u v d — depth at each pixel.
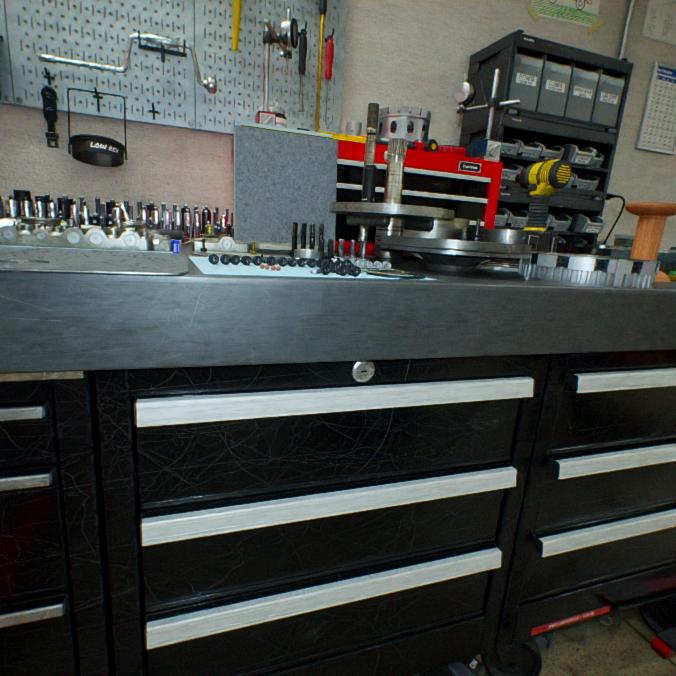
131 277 0.433
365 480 0.651
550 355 0.703
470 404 0.674
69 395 0.478
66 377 0.470
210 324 0.469
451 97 1.398
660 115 1.680
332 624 0.694
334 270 0.561
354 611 0.703
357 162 1.049
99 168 1.136
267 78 0.987
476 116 1.356
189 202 1.226
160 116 1.135
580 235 1.453
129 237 0.695
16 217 0.993
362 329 0.530
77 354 0.434
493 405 0.690
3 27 0.993
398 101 1.346
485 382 0.645
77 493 0.508
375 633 0.731
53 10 1.014
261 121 0.990
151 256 0.601
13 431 0.475
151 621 0.575
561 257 0.704
